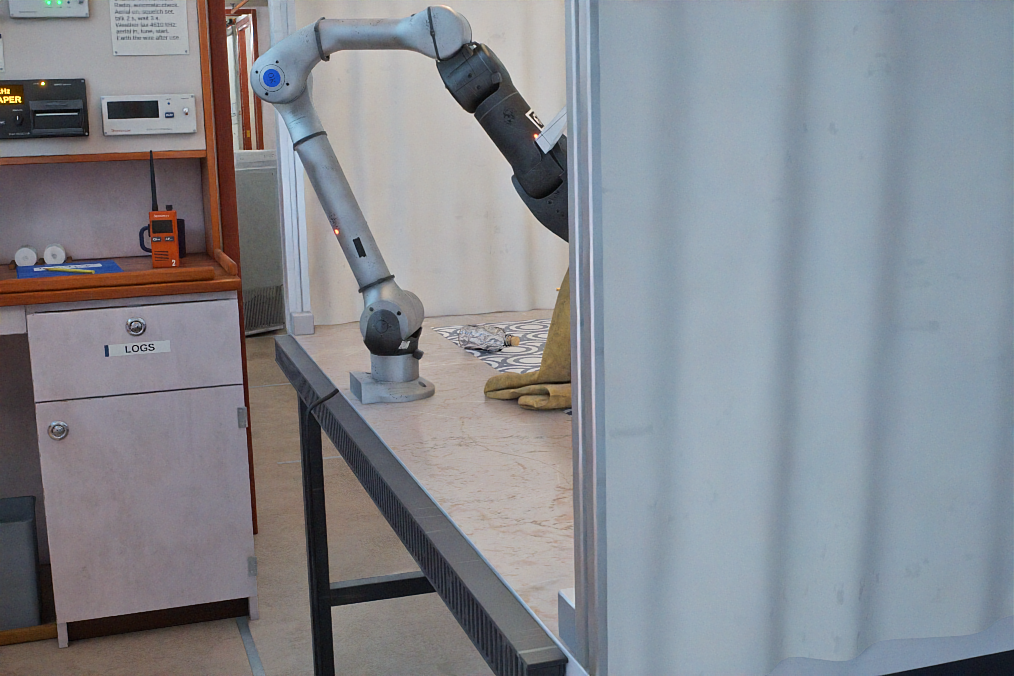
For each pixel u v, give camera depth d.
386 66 2.233
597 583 0.790
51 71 2.742
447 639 2.574
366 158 2.237
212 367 2.563
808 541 0.818
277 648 2.548
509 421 1.506
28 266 2.718
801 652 0.833
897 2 0.763
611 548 0.766
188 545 2.605
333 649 2.538
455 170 2.294
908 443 0.831
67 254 2.992
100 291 2.460
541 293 2.385
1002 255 0.817
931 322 0.819
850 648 0.825
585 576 0.814
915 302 0.814
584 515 0.807
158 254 2.774
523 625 0.906
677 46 0.734
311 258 2.243
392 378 1.638
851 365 0.792
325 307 2.260
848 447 0.801
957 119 0.798
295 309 2.188
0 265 2.929
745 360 0.770
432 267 2.316
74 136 2.762
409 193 2.272
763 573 0.792
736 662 0.801
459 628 2.629
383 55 2.228
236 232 3.120
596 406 0.770
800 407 0.801
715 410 0.777
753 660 0.801
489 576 1.005
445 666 2.446
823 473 0.808
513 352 1.945
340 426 1.541
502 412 1.553
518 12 2.275
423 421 1.517
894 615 0.853
